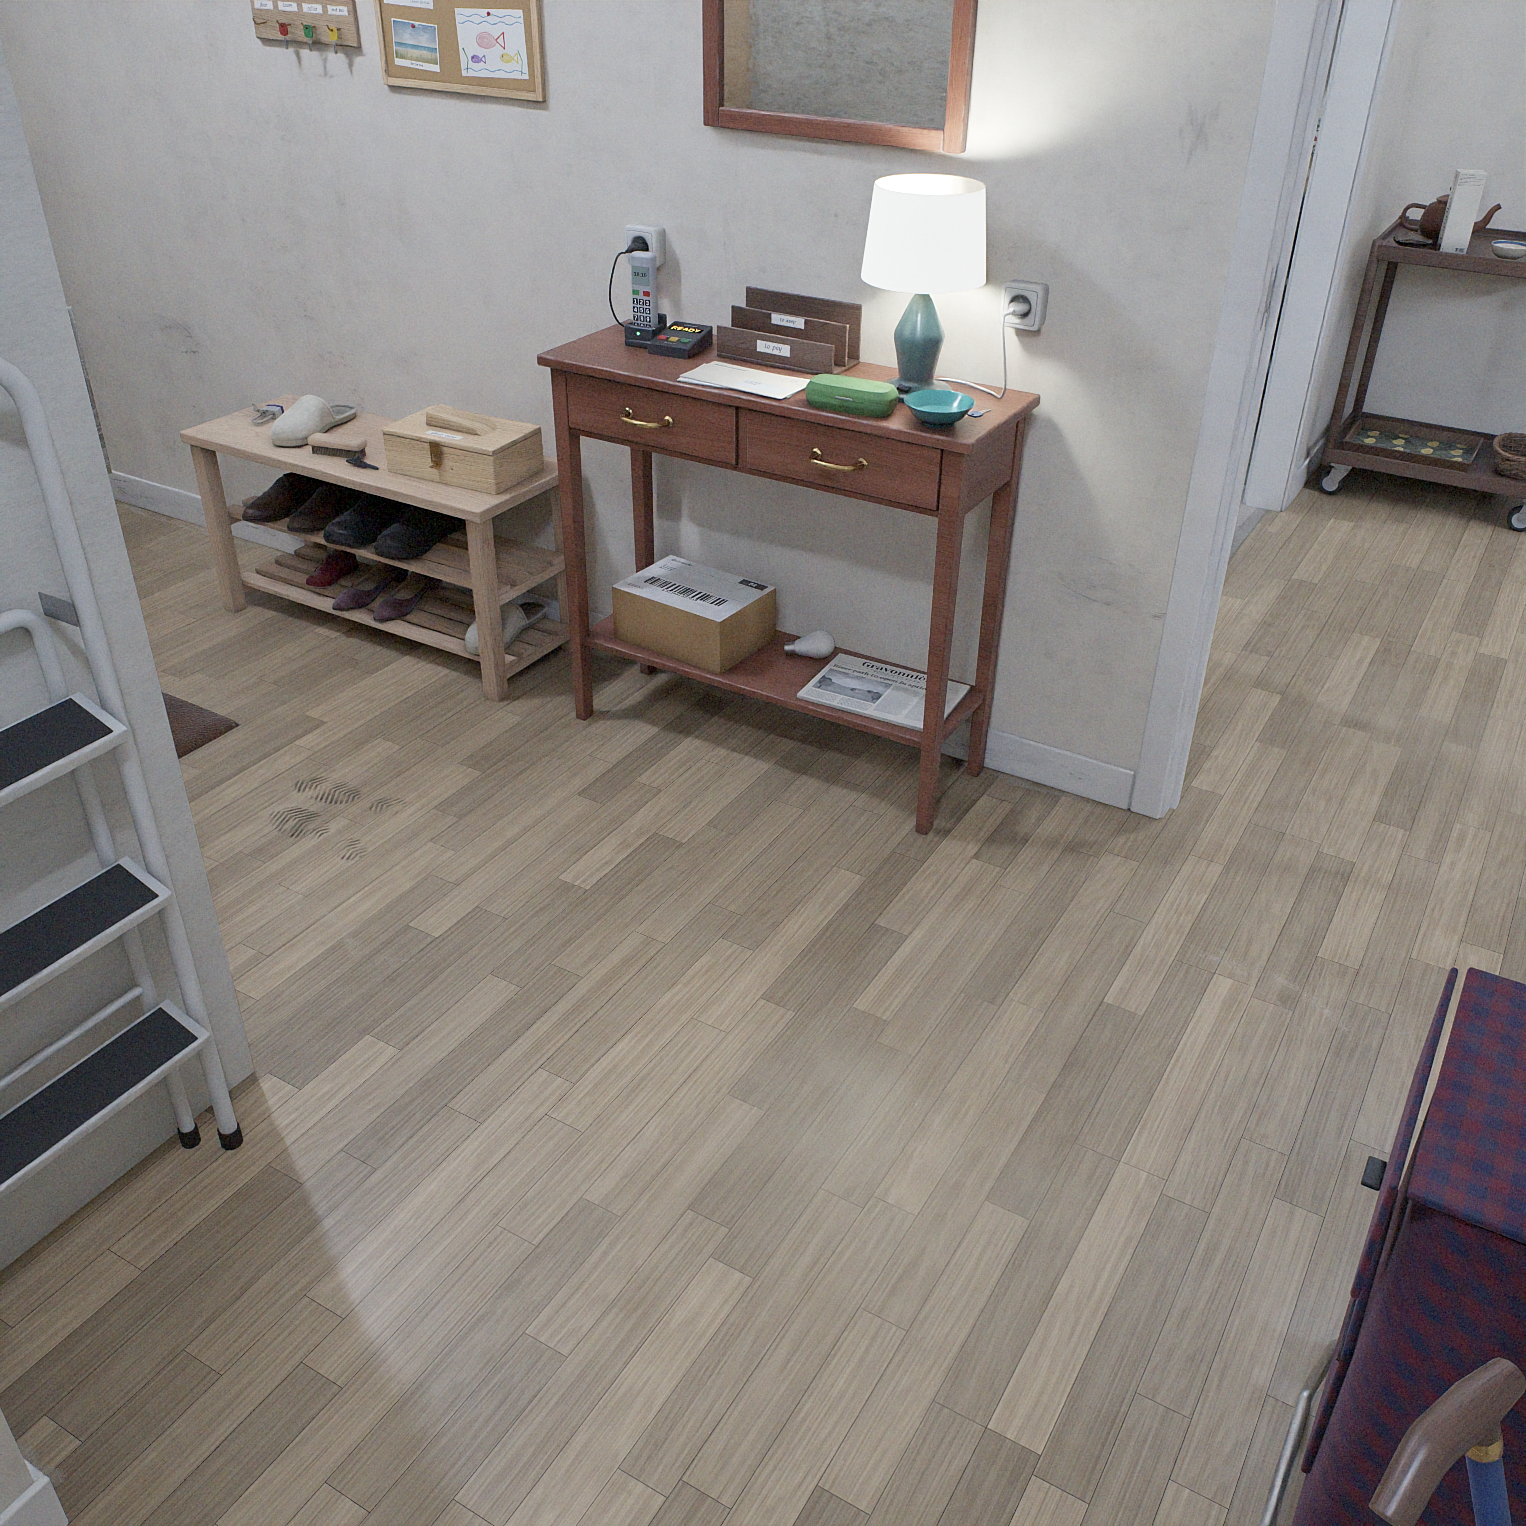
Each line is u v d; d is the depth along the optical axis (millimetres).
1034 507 2664
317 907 2552
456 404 3296
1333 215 3760
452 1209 1986
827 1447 1695
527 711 3149
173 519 4028
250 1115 2128
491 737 3054
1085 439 2552
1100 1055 2262
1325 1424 1419
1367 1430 1332
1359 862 2714
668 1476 1662
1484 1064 1307
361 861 2670
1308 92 2135
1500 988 1397
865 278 2392
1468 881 2668
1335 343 4195
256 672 3282
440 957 2440
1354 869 2695
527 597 3450
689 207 2748
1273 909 2587
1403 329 4391
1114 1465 1681
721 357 2697
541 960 2438
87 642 1633
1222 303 2316
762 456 2553
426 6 2832
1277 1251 1946
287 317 3450
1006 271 2485
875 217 2337
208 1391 1745
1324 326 3903
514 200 2950
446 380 3278
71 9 3349
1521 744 3092
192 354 3691
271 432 3209
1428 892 2637
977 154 2418
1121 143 2292
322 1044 2258
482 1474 1661
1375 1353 1292
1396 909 2592
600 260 2909
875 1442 1701
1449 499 4299
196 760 2959
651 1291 1877
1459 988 2411
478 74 2843
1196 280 2329
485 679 3163
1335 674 3349
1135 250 2357
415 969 2413
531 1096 2169
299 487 3435
